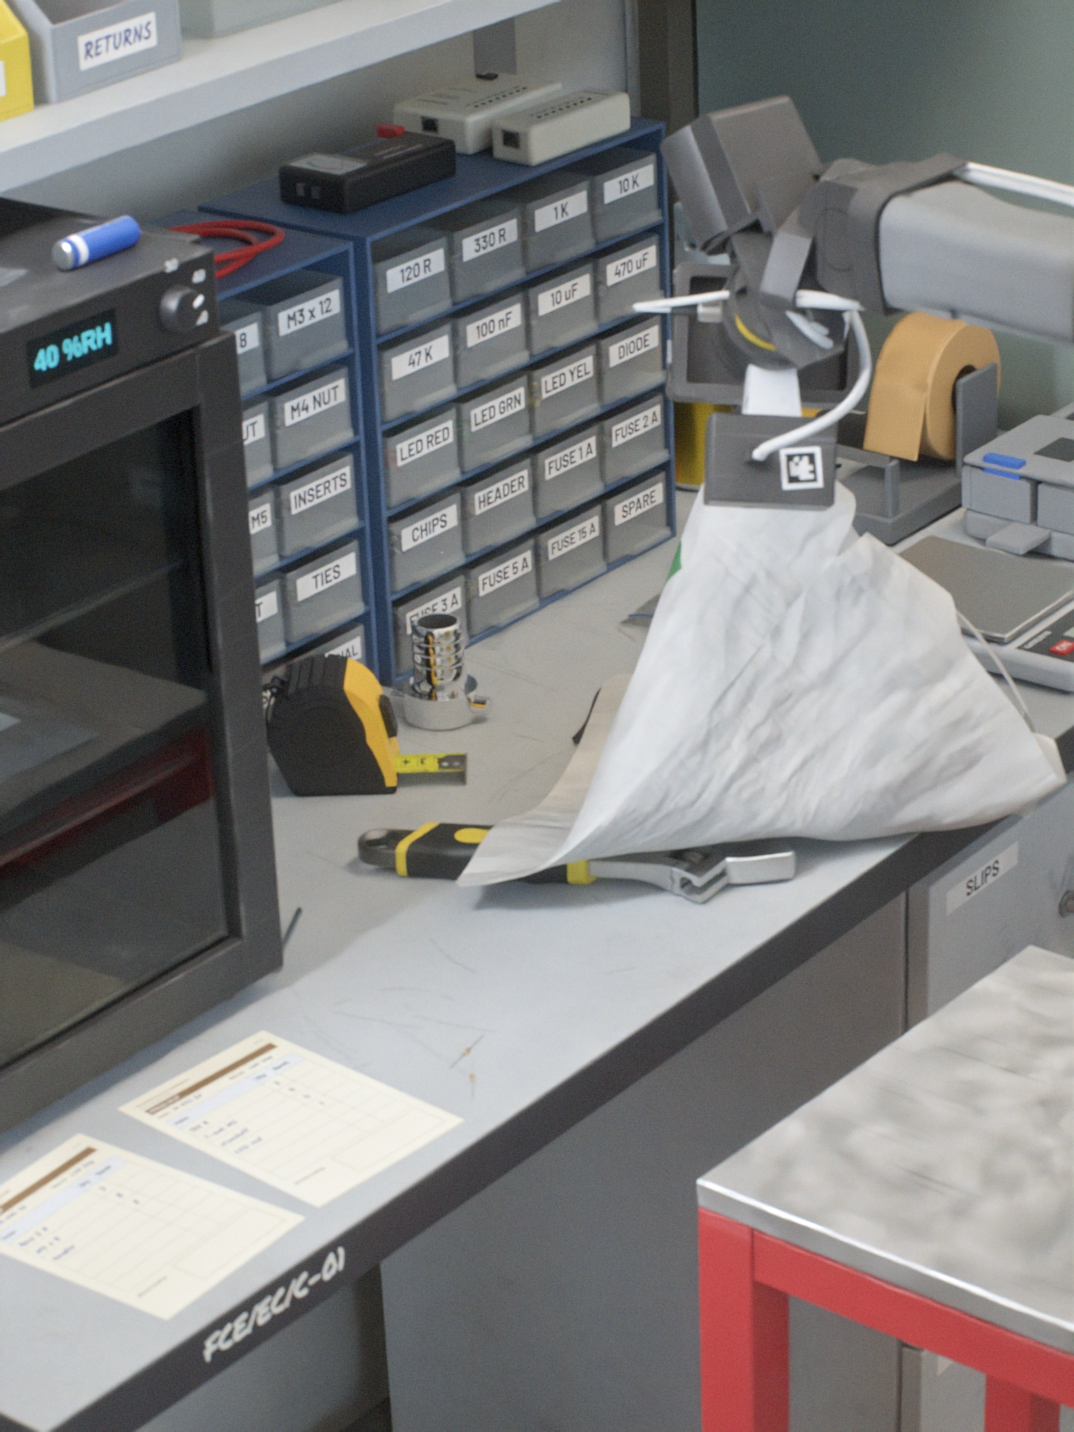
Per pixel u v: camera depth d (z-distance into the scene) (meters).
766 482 1.856
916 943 2.214
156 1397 1.642
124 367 1.737
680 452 2.588
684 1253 2.439
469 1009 1.925
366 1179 1.772
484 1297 2.587
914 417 2.516
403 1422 2.699
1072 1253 1.699
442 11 2.012
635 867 2.037
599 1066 1.875
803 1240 1.741
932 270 1.695
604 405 2.426
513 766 2.197
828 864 2.061
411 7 2.003
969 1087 1.845
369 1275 2.813
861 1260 1.719
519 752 2.214
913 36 2.627
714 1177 1.777
